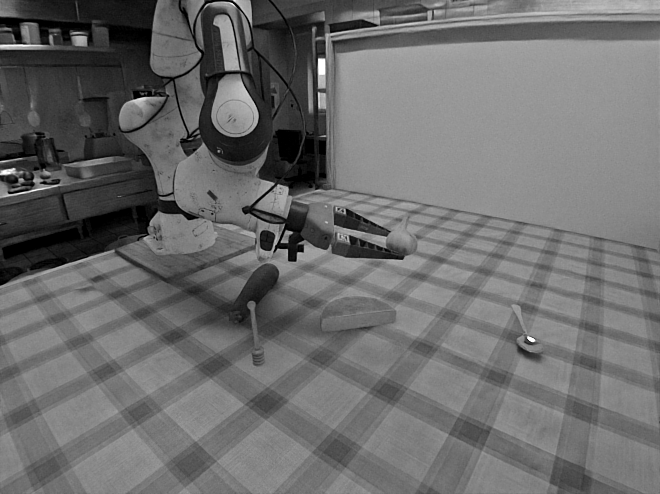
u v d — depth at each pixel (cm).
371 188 154.5
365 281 79.3
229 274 82.6
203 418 43.9
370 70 137.4
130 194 186.3
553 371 51.2
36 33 159.6
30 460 36.5
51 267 222.1
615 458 36.8
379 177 150.3
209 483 35.7
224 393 48.0
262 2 328.9
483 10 222.2
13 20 268.9
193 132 85.4
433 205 139.1
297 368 53.0
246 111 45.5
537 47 100.7
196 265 83.7
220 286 77.1
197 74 78.7
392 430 42.4
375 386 49.5
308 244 100.3
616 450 37.8
